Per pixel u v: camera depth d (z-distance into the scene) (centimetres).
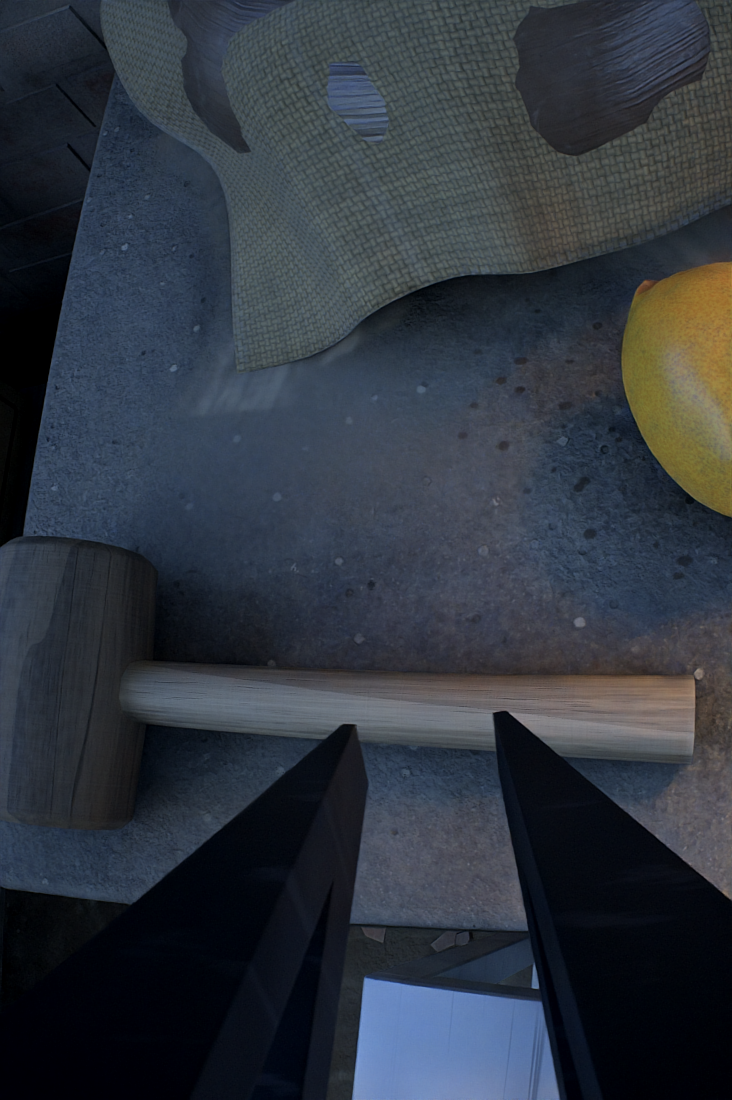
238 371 43.4
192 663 36.2
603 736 30.8
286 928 7.6
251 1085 6.5
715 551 34.0
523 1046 42.4
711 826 31.2
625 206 34.3
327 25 33.3
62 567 35.3
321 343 41.1
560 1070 7.8
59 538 35.9
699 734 32.3
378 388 40.8
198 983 6.5
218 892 7.6
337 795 9.5
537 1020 42.6
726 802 31.3
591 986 6.0
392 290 35.9
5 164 96.8
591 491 36.2
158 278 47.4
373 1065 44.4
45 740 33.8
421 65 32.0
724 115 32.3
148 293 47.3
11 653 34.4
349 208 35.7
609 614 34.6
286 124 35.4
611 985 6.0
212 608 40.4
